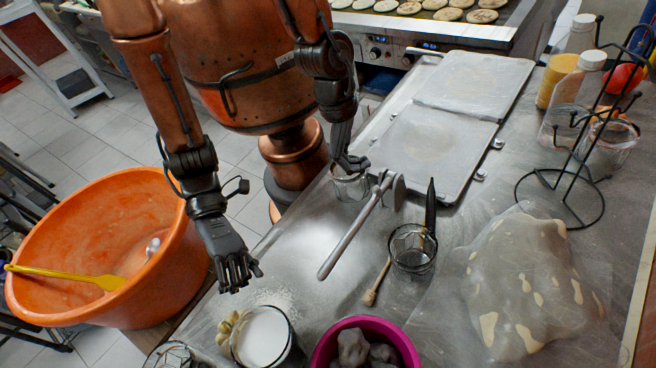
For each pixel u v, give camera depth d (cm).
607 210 63.8
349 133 56.1
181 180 52.7
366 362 50.8
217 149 248.3
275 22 65.7
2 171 239.1
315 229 74.7
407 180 75.4
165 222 146.8
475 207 70.0
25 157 297.1
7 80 416.8
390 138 85.2
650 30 40.7
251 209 203.5
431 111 88.5
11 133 331.7
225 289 51.3
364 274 65.5
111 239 138.6
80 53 337.3
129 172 128.0
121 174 128.4
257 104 76.2
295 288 66.6
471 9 124.1
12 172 202.9
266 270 70.6
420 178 75.0
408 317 58.7
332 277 66.5
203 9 61.2
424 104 90.3
